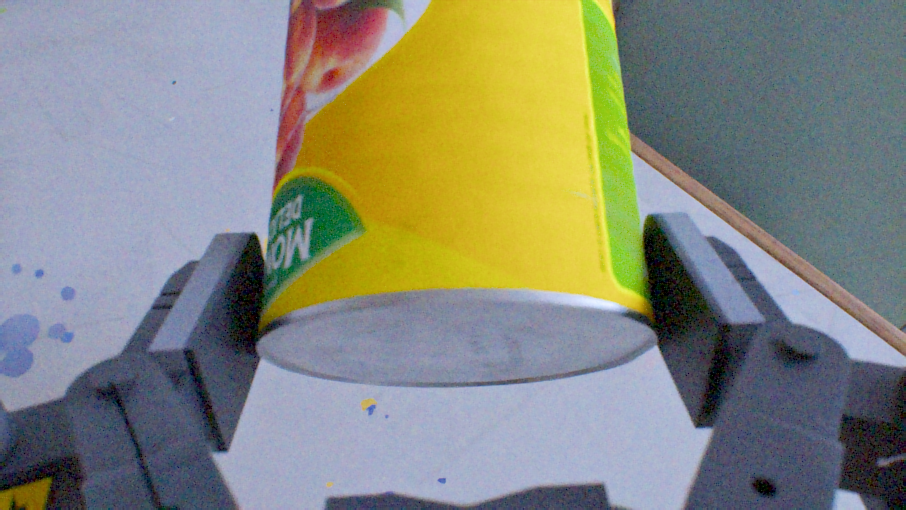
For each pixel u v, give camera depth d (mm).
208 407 96
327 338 111
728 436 66
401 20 107
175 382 90
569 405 240
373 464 227
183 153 320
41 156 320
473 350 121
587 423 235
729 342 93
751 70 778
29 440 82
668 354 114
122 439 75
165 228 292
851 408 82
